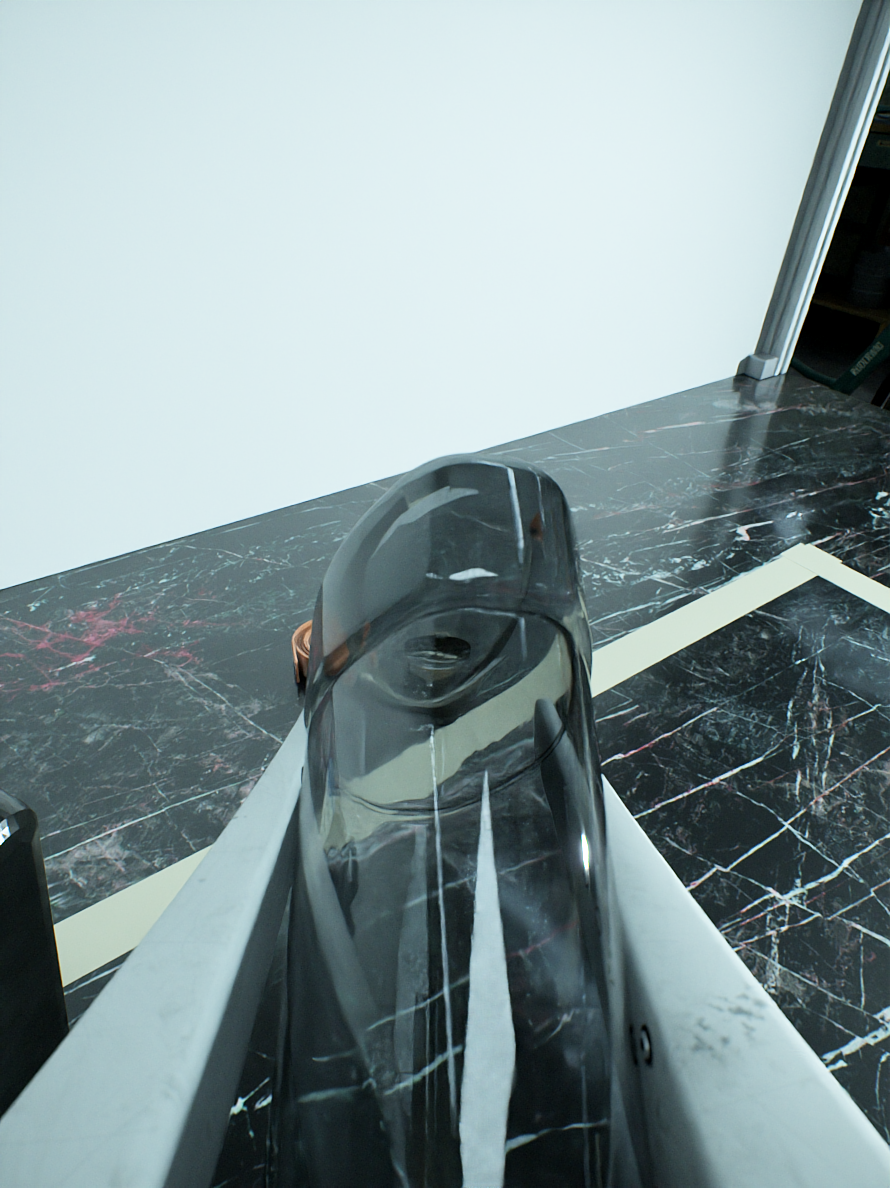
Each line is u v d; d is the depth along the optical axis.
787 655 0.557
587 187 0.711
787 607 0.605
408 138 0.584
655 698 0.514
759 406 0.942
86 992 0.345
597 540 0.674
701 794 0.450
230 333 0.581
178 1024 0.072
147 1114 0.063
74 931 0.367
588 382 0.856
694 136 0.757
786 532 0.699
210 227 0.533
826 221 0.913
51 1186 0.057
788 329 0.991
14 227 0.467
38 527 0.573
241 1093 0.315
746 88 0.764
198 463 0.623
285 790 0.116
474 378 0.752
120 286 0.519
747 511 0.727
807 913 0.391
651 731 0.490
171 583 0.596
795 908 0.393
